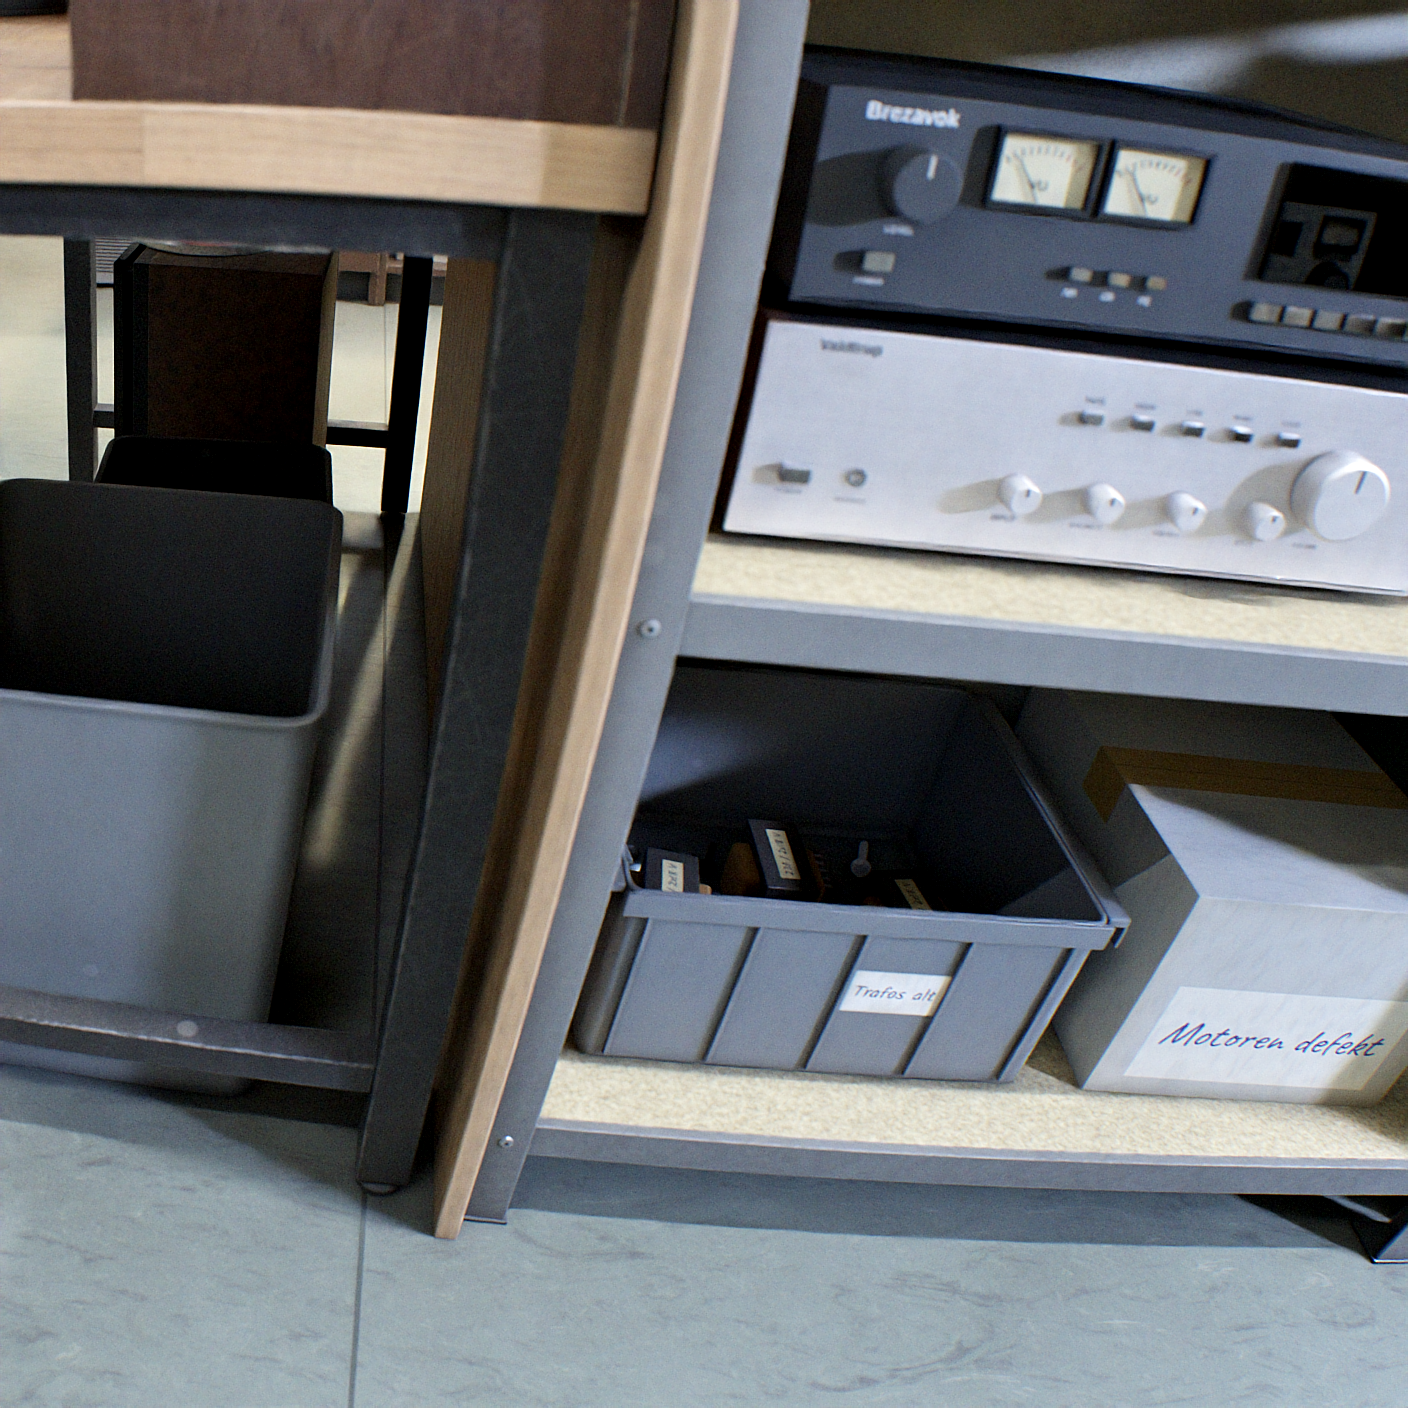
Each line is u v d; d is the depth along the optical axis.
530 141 0.526
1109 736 0.859
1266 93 0.761
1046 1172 0.759
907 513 0.628
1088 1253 0.796
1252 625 0.574
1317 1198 0.799
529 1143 0.830
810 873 0.924
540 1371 0.773
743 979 0.804
